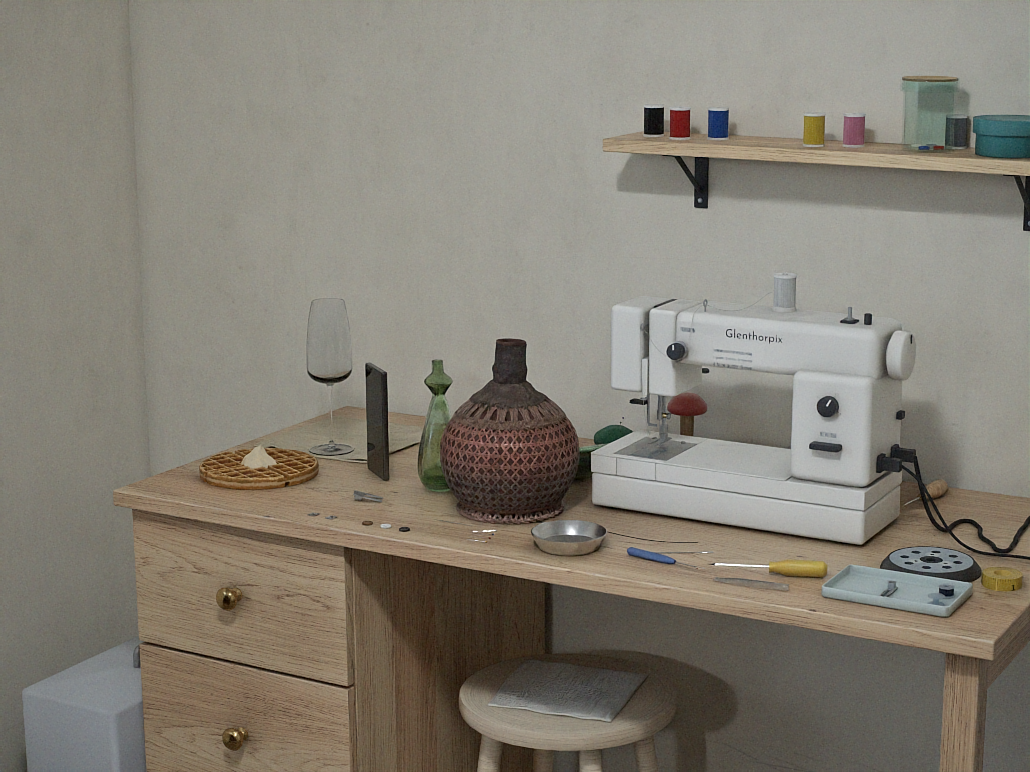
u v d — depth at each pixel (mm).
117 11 3413
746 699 3094
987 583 2389
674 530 2633
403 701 2850
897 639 2268
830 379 2531
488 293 3183
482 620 3030
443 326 3240
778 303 2634
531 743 2732
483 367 3216
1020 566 2472
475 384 3231
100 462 3503
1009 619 2281
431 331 3253
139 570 2873
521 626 3144
